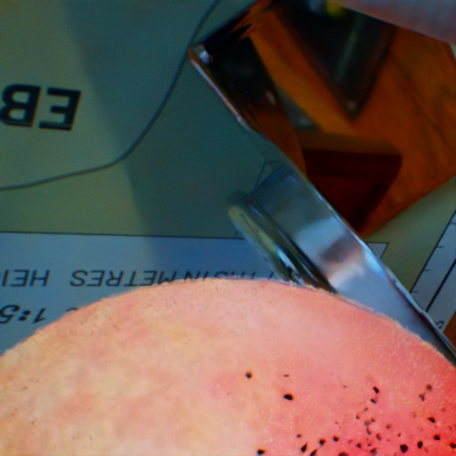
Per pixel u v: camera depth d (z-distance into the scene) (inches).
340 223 6.63
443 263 11.18
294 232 6.83
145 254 9.11
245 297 4.03
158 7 7.41
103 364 3.68
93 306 4.18
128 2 7.28
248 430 3.50
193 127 8.33
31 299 8.89
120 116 7.94
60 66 7.40
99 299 9.26
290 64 8.15
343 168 9.25
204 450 3.44
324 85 8.46
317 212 6.83
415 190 9.91
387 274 6.41
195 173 8.69
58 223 8.43
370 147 9.21
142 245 9.02
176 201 8.82
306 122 8.66
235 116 7.81
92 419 3.52
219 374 3.63
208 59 7.77
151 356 3.69
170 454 3.42
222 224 9.27
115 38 7.43
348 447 3.59
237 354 3.71
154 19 7.46
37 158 7.88
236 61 7.89
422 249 10.83
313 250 6.73
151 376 3.62
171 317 3.86
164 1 7.40
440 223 10.65
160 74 7.83
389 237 10.45
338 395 3.72
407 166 9.61
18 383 3.75
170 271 9.40
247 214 6.97
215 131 8.46
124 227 8.77
